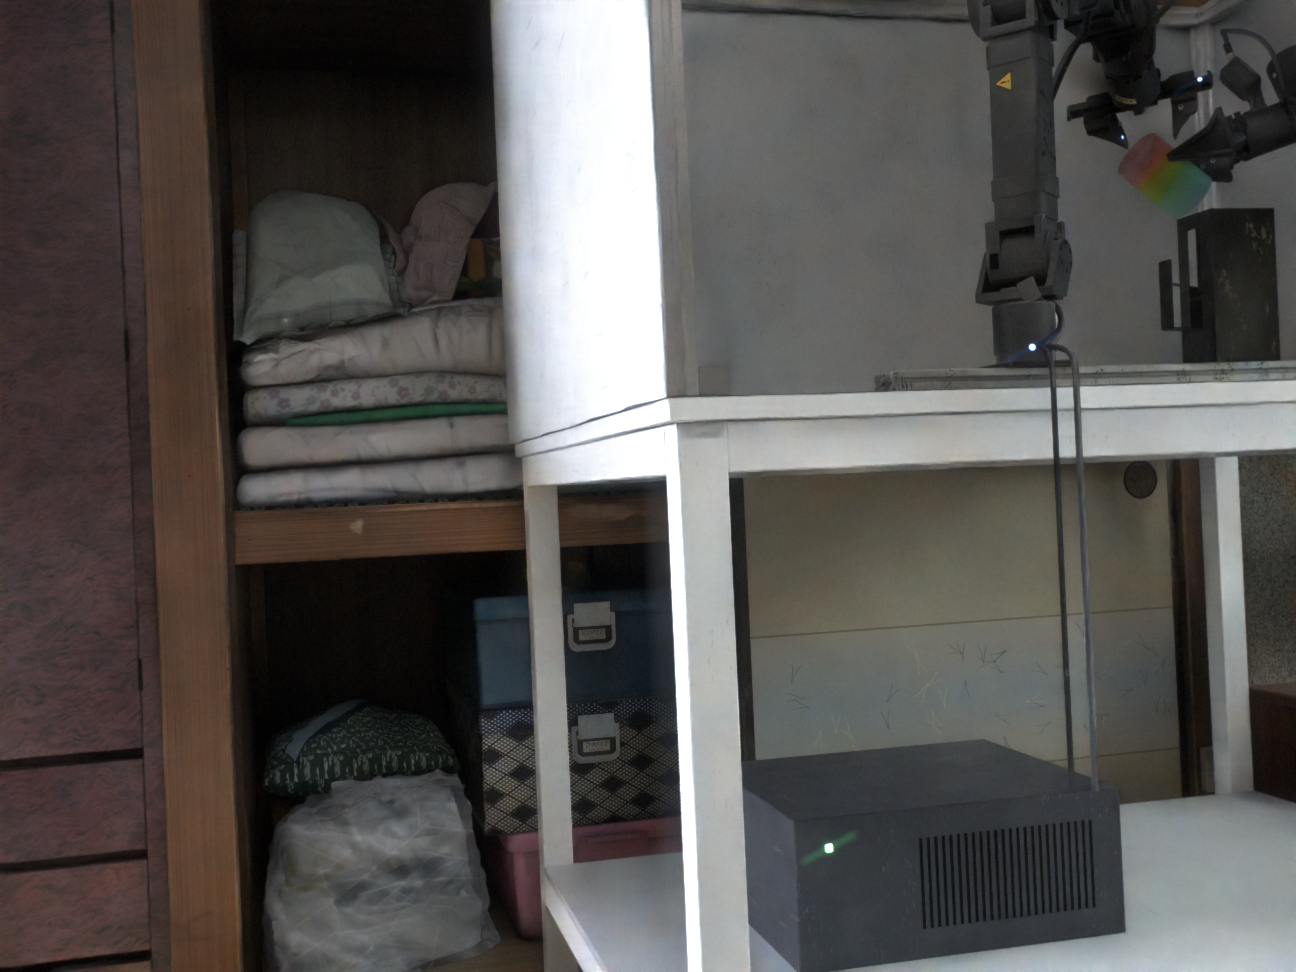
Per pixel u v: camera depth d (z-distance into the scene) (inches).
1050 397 52.44
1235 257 62.81
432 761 105.53
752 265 92.10
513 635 98.88
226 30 107.45
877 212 94.23
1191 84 66.00
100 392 83.86
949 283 95.21
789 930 65.90
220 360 88.76
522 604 98.90
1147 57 64.17
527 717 98.70
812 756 79.68
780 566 95.10
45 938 82.55
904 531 97.53
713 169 91.45
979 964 65.16
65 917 82.85
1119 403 53.13
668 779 101.48
